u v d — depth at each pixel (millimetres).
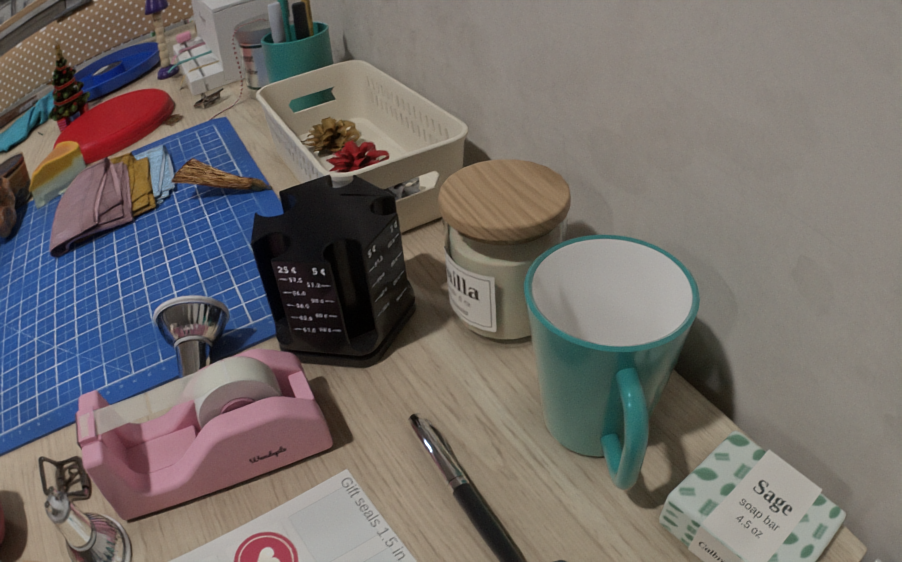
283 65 669
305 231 372
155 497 305
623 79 356
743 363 351
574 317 355
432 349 415
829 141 244
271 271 389
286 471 341
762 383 340
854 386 273
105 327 443
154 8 860
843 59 217
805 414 313
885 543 258
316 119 675
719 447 301
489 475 335
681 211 356
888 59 192
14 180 616
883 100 205
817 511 257
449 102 567
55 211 610
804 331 298
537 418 364
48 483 319
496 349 411
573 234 470
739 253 325
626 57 346
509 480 331
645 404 260
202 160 660
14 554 257
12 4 2093
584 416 309
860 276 252
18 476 317
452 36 515
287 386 365
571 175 443
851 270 256
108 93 945
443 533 307
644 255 327
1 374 397
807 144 257
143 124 743
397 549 300
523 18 418
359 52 722
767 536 253
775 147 276
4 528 259
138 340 430
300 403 335
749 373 349
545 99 435
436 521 313
